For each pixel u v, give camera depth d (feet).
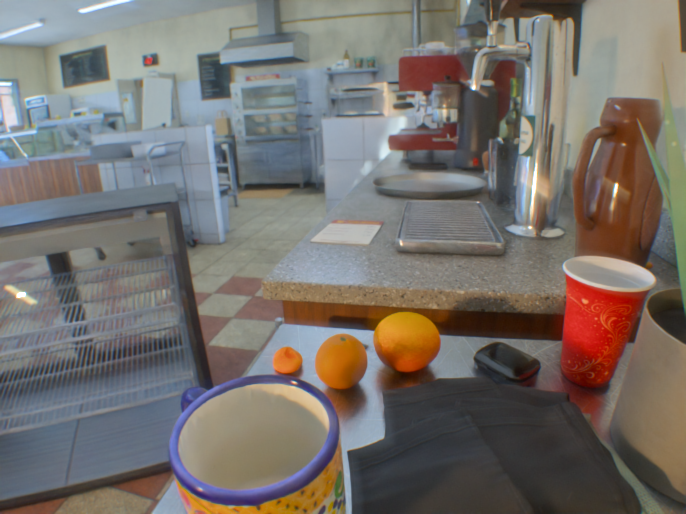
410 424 0.980
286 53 17.624
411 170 4.939
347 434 1.014
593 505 0.655
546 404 1.001
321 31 19.356
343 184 10.641
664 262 1.783
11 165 16.189
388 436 0.962
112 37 21.483
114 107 22.982
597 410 1.029
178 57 21.191
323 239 2.287
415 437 0.915
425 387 1.100
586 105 3.017
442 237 2.068
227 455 0.780
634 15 2.127
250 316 7.592
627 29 2.237
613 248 1.561
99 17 18.436
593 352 1.072
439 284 1.664
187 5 18.634
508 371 1.161
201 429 0.707
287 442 0.821
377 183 3.906
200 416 0.702
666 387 0.729
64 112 22.853
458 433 0.879
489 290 1.588
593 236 1.614
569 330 1.128
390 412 1.035
